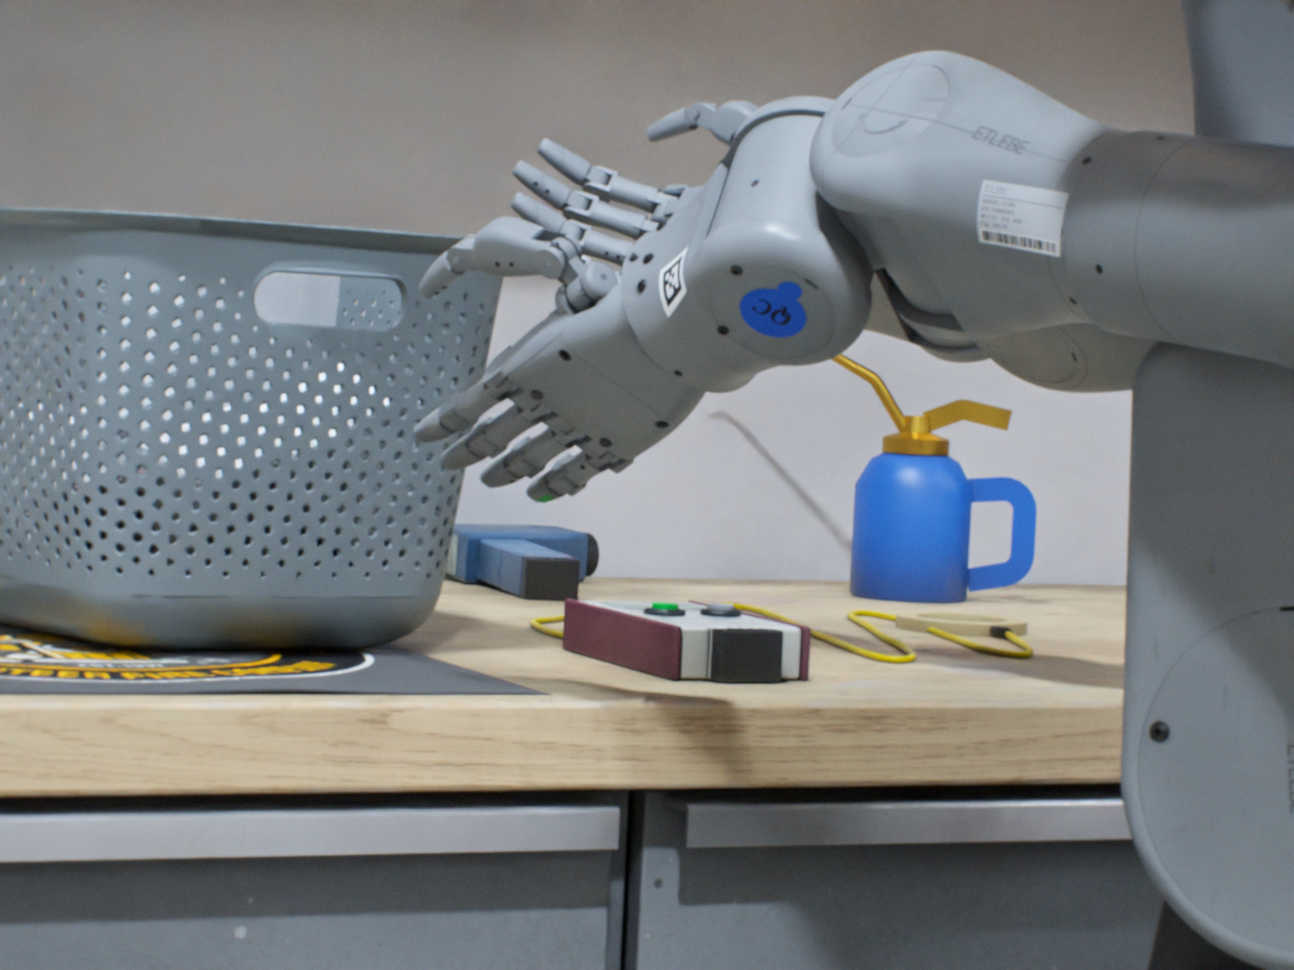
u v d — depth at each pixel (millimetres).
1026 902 1778
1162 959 1441
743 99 2433
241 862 1601
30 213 1700
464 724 1610
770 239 1433
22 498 1745
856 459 2489
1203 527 1381
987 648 1975
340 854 1591
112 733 1541
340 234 1715
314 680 1656
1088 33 2546
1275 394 1365
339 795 1619
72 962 1571
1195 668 1384
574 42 2377
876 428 2494
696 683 1738
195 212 2274
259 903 1606
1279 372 1364
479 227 2357
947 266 1405
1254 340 1286
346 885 1623
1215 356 1377
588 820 1642
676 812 1692
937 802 1722
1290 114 1410
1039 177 1360
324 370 1729
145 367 1682
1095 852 1793
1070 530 2567
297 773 1578
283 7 2290
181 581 1709
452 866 1645
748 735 1672
